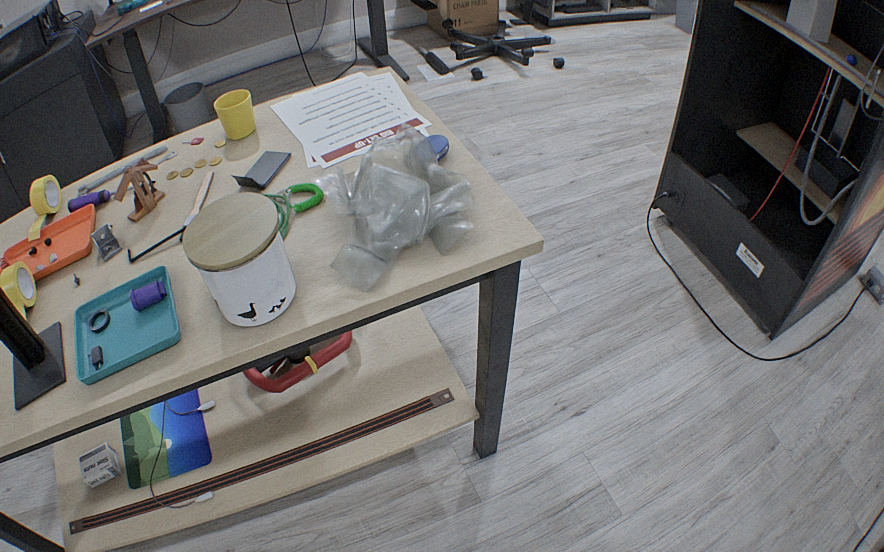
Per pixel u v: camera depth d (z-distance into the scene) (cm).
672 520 113.6
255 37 262.4
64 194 86.6
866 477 110.2
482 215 74.5
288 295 64.2
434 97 237.1
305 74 262.4
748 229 136.6
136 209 78.3
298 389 117.3
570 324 153.0
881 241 172.7
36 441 54.3
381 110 93.7
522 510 119.1
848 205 97.2
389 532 116.8
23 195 195.0
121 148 229.5
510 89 240.6
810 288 124.0
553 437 130.9
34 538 77.8
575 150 207.2
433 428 110.5
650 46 281.7
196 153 89.6
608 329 151.2
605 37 287.1
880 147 82.5
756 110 161.6
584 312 155.5
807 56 139.4
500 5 310.2
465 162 82.5
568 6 291.7
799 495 111.8
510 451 129.2
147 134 238.9
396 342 124.7
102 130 199.4
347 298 65.9
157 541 112.6
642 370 141.8
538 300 159.0
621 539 112.1
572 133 215.3
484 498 121.6
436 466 127.5
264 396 116.2
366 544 114.9
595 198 187.9
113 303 66.5
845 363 136.5
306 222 75.1
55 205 82.2
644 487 120.1
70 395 57.1
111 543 91.1
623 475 122.7
